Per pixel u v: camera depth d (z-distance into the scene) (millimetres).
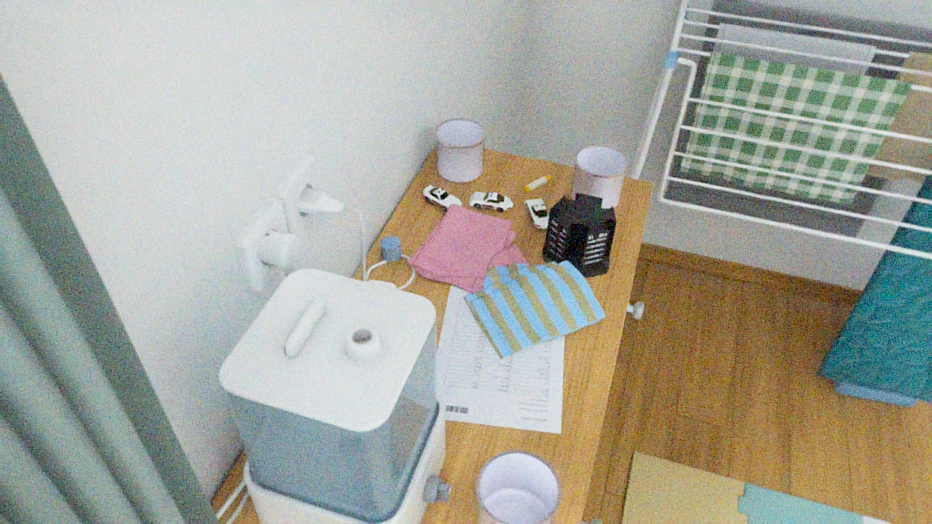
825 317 2098
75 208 504
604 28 1829
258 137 718
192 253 654
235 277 737
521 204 1182
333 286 675
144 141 557
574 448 846
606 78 1918
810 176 1468
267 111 723
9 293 302
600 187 1132
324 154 873
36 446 344
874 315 1625
